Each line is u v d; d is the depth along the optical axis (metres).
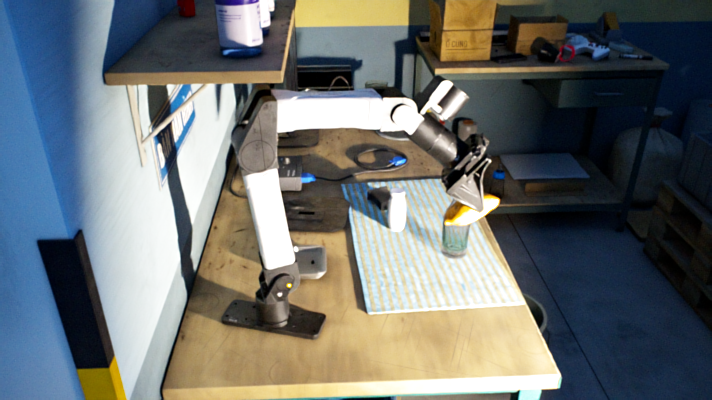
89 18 0.777
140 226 0.965
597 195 3.008
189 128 1.314
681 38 3.152
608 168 3.299
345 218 1.530
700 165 2.470
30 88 0.618
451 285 1.295
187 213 1.291
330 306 1.241
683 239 2.730
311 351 1.124
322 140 2.007
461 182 1.078
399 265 1.362
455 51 2.632
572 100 2.664
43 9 0.650
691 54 3.197
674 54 3.193
